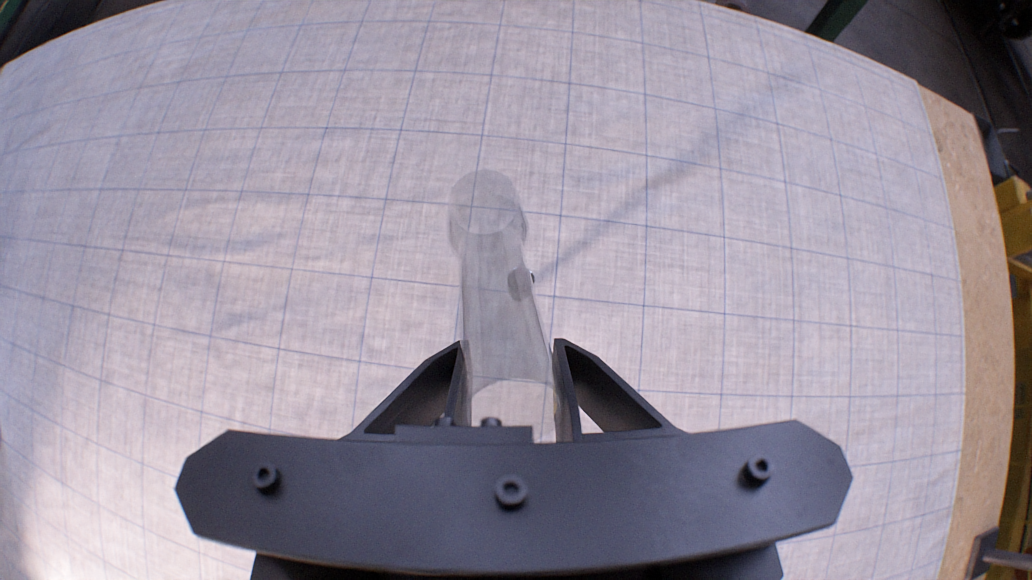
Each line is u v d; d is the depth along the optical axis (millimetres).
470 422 133
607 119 367
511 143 359
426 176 351
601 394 126
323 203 344
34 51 391
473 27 384
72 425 292
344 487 62
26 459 276
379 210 344
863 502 306
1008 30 1621
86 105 364
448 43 379
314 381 316
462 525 58
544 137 361
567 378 113
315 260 334
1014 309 848
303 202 344
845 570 292
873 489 308
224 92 365
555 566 54
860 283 347
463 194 349
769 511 57
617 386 117
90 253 327
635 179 357
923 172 379
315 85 367
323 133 357
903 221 364
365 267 335
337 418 311
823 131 379
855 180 369
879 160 377
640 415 113
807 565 295
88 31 392
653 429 106
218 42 379
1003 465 312
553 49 381
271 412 309
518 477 62
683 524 57
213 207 341
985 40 1507
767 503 58
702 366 328
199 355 315
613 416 125
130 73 372
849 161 373
